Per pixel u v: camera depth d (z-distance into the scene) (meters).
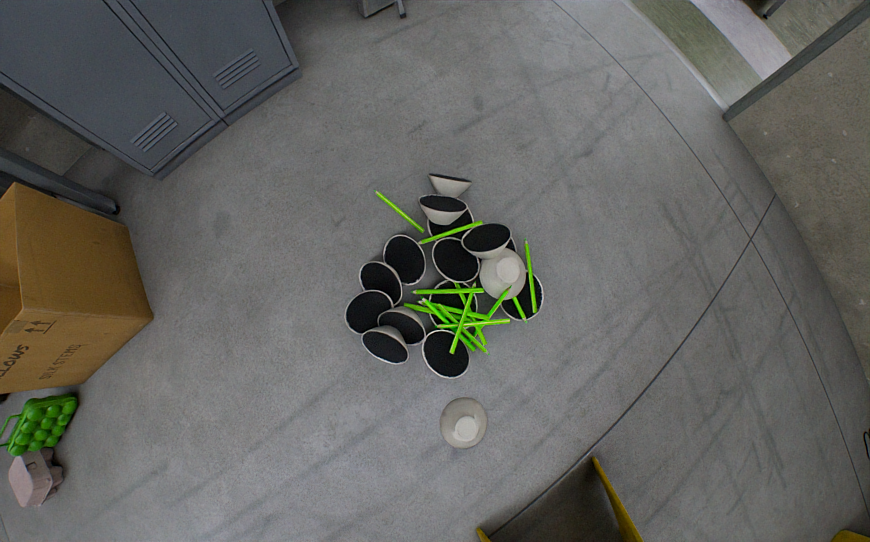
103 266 0.600
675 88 0.883
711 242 0.750
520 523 0.596
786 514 0.542
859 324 0.620
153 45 0.494
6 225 0.444
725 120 0.856
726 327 0.691
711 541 0.549
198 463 0.619
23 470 0.480
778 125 0.690
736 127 0.836
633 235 0.754
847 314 0.658
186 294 0.717
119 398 0.647
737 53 0.959
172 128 0.683
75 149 0.795
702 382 0.659
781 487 0.566
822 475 0.558
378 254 0.742
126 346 0.681
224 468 0.619
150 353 0.679
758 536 0.536
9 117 0.545
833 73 0.470
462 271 0.639
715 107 0.872
